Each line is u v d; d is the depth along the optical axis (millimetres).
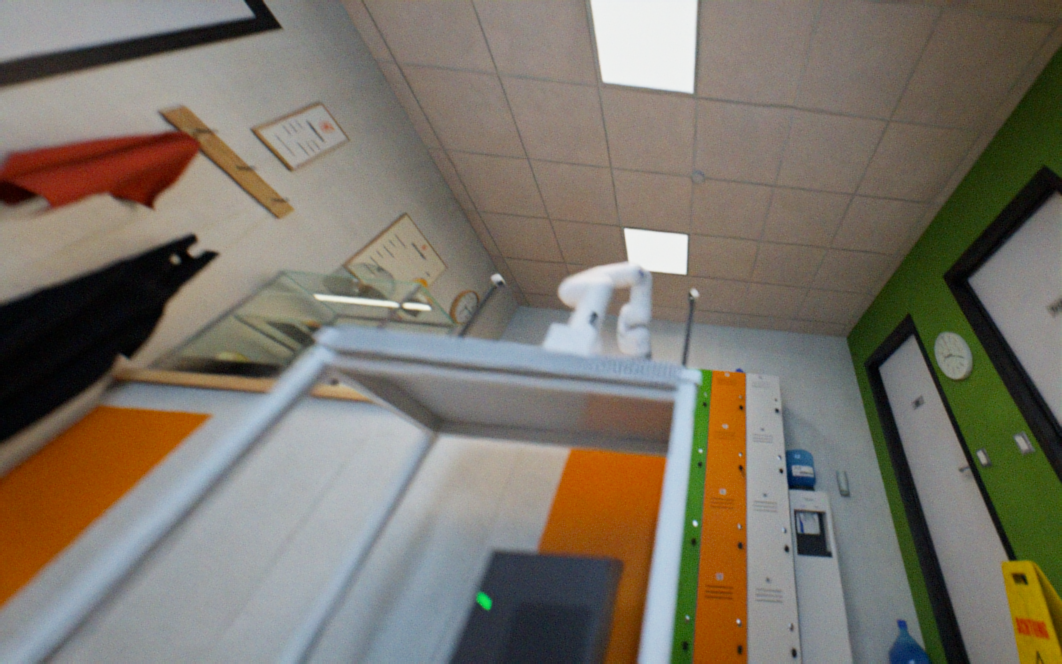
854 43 1796
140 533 484
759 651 1882
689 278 3308
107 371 1144
